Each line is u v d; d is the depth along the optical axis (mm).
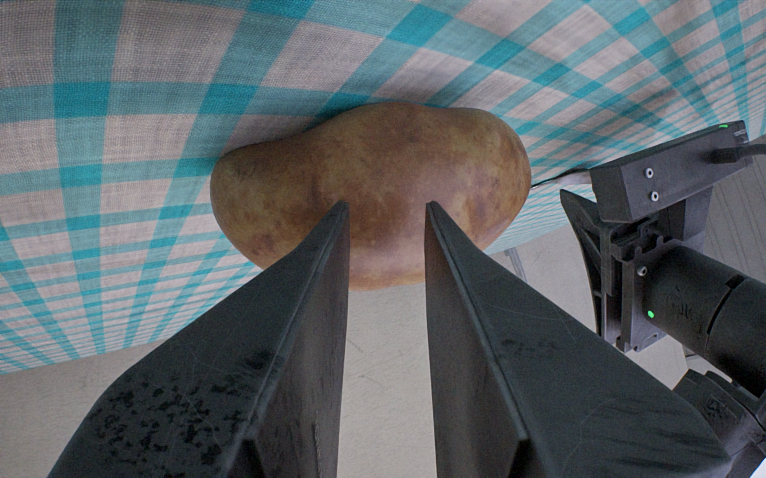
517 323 52
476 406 51
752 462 151
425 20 95
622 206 189
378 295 891
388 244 113
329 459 73
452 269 67
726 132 197
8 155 76
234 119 109
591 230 284
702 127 346
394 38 98
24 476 393
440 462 77
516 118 181
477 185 117
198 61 81
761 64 197
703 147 194
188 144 111
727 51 164
